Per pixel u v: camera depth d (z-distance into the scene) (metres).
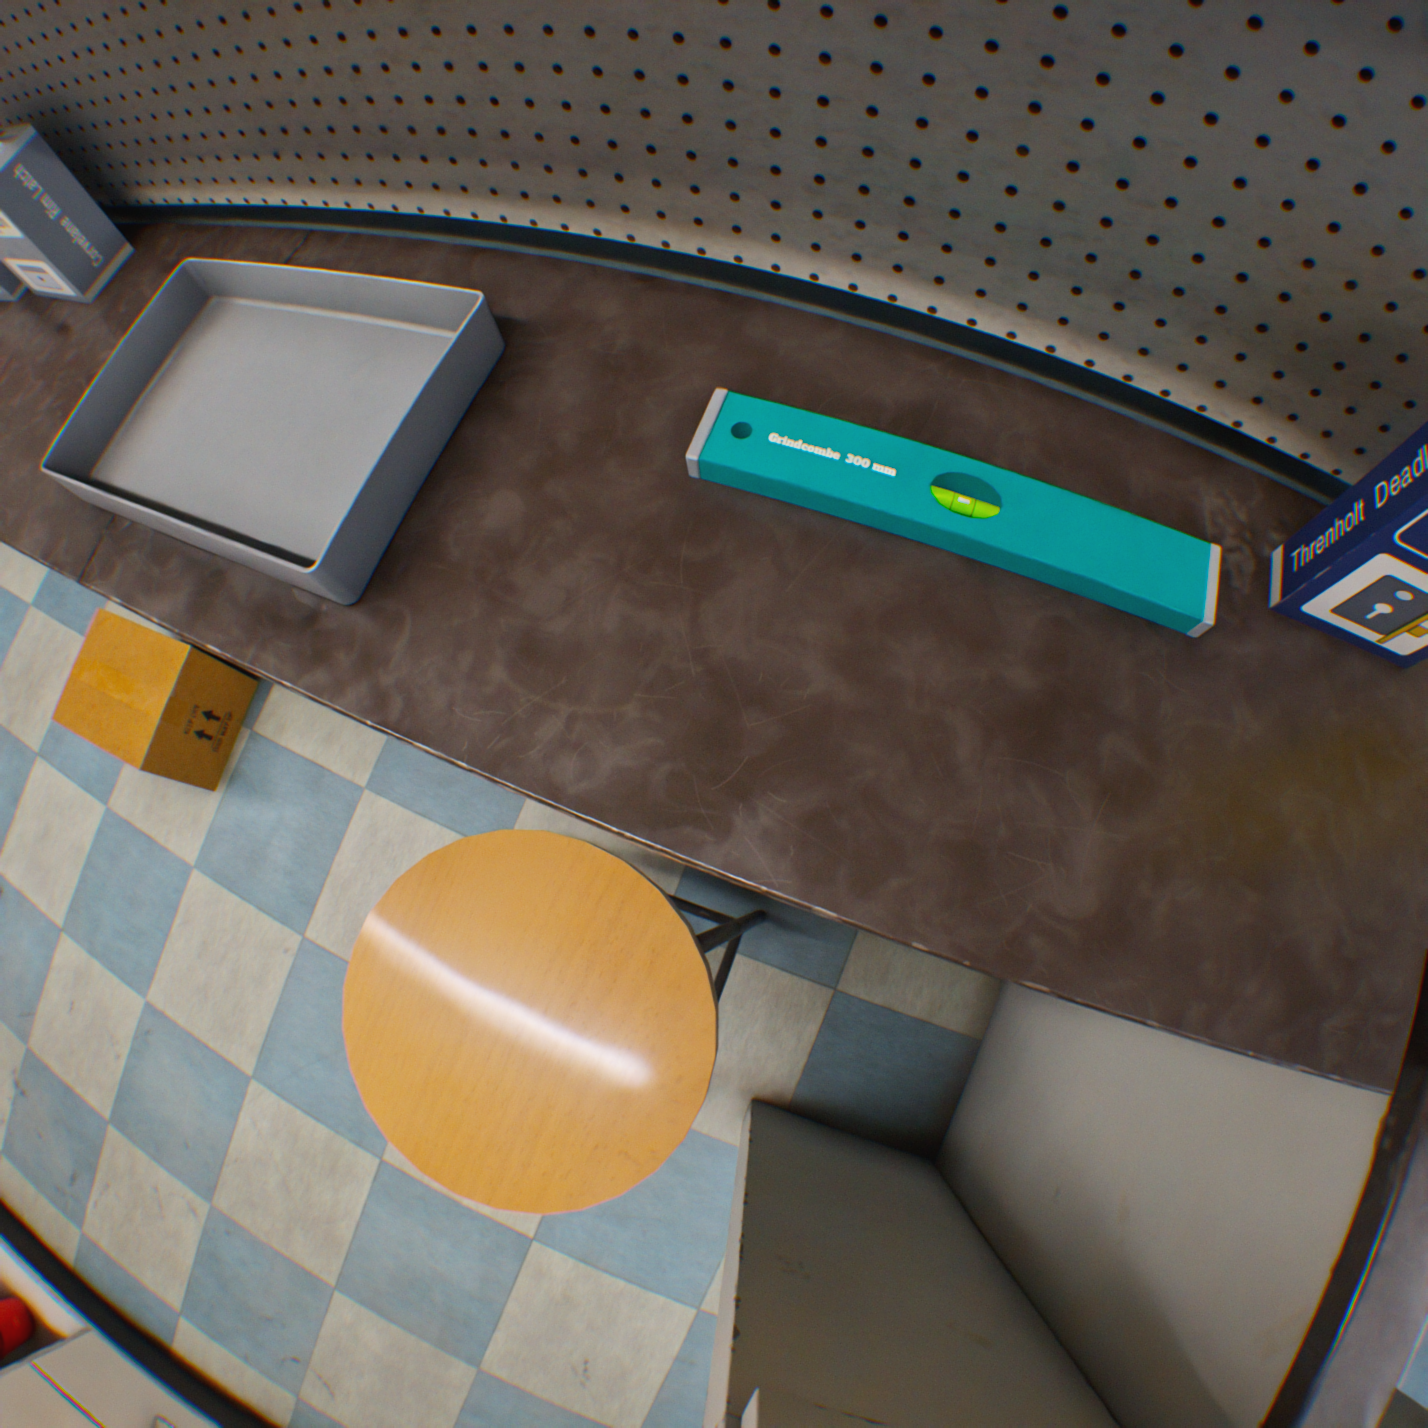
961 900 0.350
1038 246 0.342
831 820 0.365
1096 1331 0.482
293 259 0.508
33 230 0.439
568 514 0.420
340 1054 1.186
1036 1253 0.650
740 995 1.185
